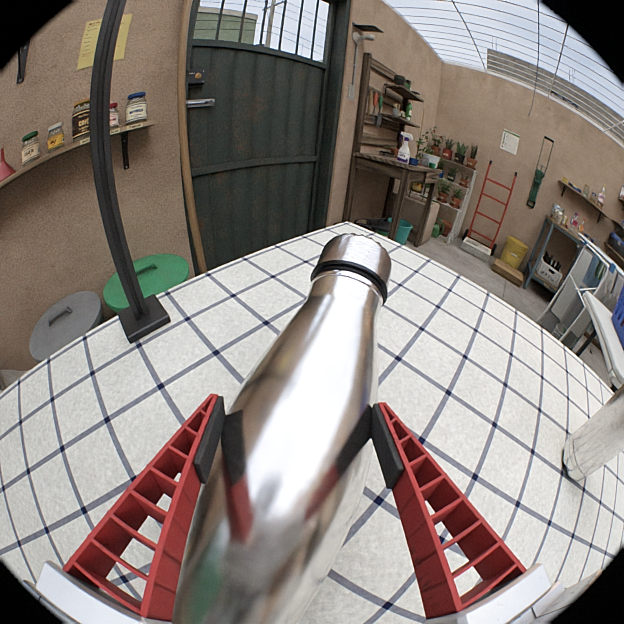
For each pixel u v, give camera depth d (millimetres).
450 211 2767
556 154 1322
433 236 2623
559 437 171
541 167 1512
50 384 179
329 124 1351
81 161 513
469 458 175
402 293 363
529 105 1216
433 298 362
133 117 515
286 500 62
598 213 1185
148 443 168
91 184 599
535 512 112
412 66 1384
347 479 72
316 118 1321
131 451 158
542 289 2130
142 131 634
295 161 1419
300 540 57
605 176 864
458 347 285
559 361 271
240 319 294
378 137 1652
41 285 590
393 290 366
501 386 238
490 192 2250
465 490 152
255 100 987
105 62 75
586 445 113
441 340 293
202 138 935
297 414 77
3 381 401
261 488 64
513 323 336
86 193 601
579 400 207
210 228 1276
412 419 210
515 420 201
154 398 202
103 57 68
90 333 248
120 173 671
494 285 1961
